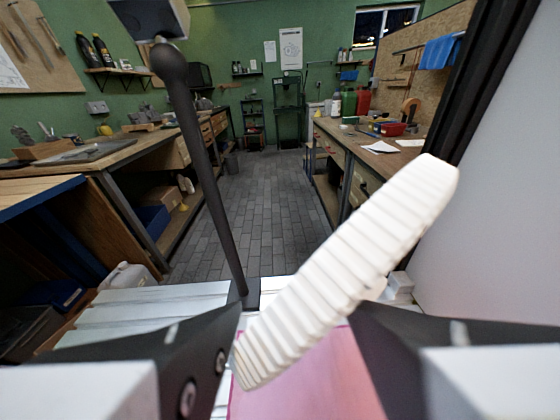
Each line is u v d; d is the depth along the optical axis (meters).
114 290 0.364
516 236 0.167
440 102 0.200
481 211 0.194
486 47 0.154
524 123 0.155
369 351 0.060
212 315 0.070
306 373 0.238
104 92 1.716
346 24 3.229
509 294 0.176
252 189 2.486
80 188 0.909
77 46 1.506
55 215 0.996
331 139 1.401
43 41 1.256
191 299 0.349
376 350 0.054
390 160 0.760
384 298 0.312
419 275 0.292
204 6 3.055
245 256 1.495
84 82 1.540
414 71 1.268
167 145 1.678
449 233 0.234
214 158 3.253
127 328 0.302
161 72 0.138
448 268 0.239
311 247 1.524
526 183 0.157
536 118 0.148
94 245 1.130
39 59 1.227
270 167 3.125
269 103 3.883
